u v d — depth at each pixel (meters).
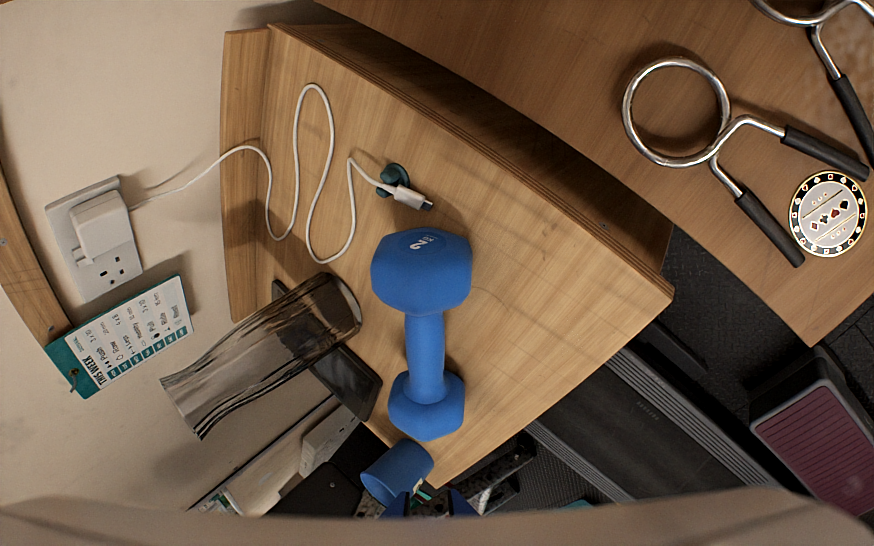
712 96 0.172
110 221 0.302
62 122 0.233
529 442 1.681
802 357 0.821
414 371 0.314
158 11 0.248
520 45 0.221
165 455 0.721
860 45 0.107
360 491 0.554
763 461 0.968
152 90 0.296
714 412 1.044
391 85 0.283
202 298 0.554
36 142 0.219
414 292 0.243
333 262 0.405
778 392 0.835
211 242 0.501
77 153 0.264
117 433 0.536
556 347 0.284
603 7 0.182
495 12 0.218
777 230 0.171
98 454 0.512
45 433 0.377
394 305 0.262
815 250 0.166
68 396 0.397
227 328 0.661
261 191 0.434
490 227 0.272
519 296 0.284
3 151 0.192
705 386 1.111
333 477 0.553
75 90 0.228
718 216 0.197
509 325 0.302
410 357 0.309
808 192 0.158
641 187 0.218
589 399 1.242
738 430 1.089
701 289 1.006
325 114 0.317
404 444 0.476
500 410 0.354
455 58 0.249
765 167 0.169
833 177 0.146
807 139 0.139
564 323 0.271
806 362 0.792
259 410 1.021
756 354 0.966
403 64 0.338
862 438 0.645
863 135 0.122
